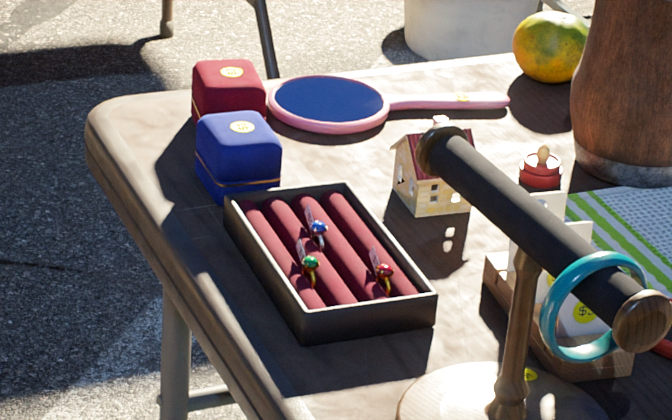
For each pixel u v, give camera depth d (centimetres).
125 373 253.4
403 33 372.0
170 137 156.9
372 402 123.0
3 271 275.6
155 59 350.9
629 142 151.4
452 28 353.2
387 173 153.9
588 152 154.9
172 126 158.9
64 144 315.4
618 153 152.6
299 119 159.6
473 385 122.7
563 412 120.6
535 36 170.5
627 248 144.7
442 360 128.4
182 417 168.6
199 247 140.2
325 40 365.6
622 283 104.4
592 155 154.6
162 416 168.7
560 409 120.9
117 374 253.0
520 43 171.6
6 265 277.3
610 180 154.7
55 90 334.8
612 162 153.4
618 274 105.3
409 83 171.0
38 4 371.2
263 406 123.6
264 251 134.4
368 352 128.6
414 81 171.5
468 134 147.7
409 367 127.2
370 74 172.2
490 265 136.9
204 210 145.6
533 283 113.9
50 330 261.9
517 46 172.0
